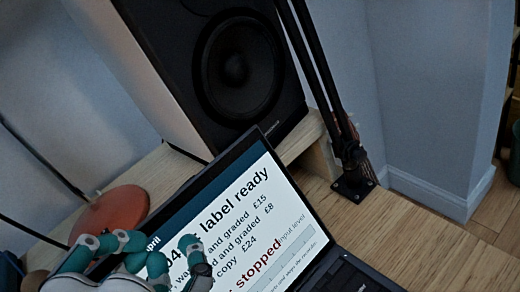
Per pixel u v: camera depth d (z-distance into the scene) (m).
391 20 0.769
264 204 0.343
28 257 0.439
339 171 0.520
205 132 0.315
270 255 0.355
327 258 0.399
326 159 0.462
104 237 0.234
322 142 0.440
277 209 0.353
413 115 0.940
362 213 0.444
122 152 0.571
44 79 0.445
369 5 0.791
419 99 0.877
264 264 0.353
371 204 0.449
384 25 0.798
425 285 0.339
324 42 0.773
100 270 0.265
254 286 0.349
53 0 0.410
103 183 0.570
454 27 0.644
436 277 0.340
